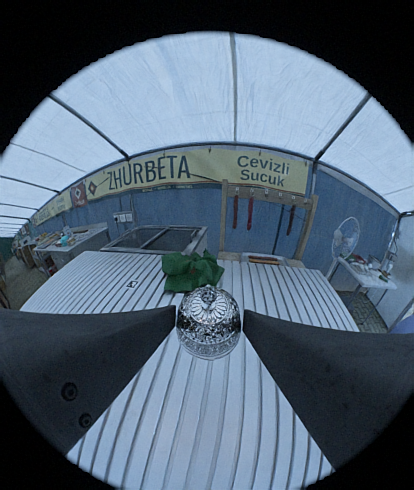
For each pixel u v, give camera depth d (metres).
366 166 0.465
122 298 0.394
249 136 0.787
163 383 0.204
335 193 0.949
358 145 0.338
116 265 0.562
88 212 1.539
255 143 0.847
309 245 1.363
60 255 0.914
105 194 1.273
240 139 0.847
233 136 0.819
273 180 1.005
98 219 1.608
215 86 0.318
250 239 1.495
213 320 0.067
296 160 0.839
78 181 1.143
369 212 0.879
